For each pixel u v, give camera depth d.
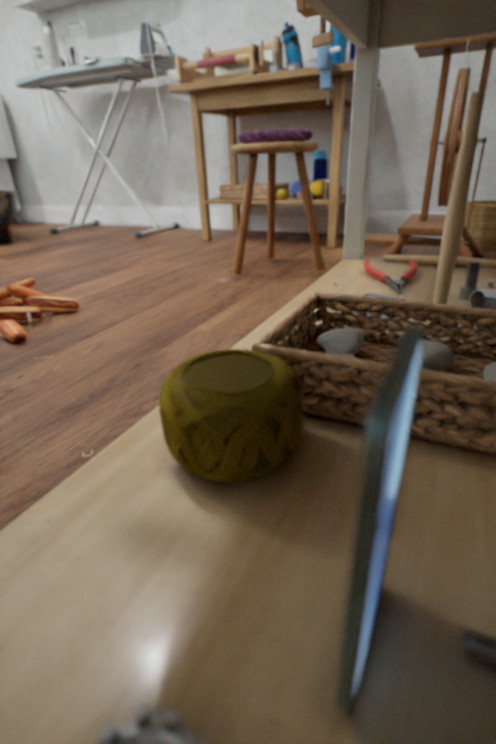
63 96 2.815
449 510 0.296
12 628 0.230
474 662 0.207
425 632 0.220
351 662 0.166
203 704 0.194
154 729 0.167
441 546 0.269
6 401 0.791
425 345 0.451
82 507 0.310
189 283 1.521
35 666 0.212
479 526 0.282
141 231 2.751
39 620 0.233
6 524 0.516
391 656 0.210
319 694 0.196
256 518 0.295
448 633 0.220
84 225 2.996
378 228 2.300
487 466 0.336
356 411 0.383
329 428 0.391
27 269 1.828
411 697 0.194
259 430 0.297
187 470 0.344
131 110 2.646
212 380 0.323
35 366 0.927
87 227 3.030
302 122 2.248
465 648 0.207
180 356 0.950
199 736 0.184
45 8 2.555
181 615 0.233
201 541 0.279
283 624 0.227
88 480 0.336
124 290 1.466
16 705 0.196
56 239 2.570
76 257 2.033
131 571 0.260
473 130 0.490
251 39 2.182
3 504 0.547
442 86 1.374
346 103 2.065
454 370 0.466
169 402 0.311
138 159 2.775
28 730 0.187
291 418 0.314
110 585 0.251
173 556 0.269
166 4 2.287
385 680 0.201
